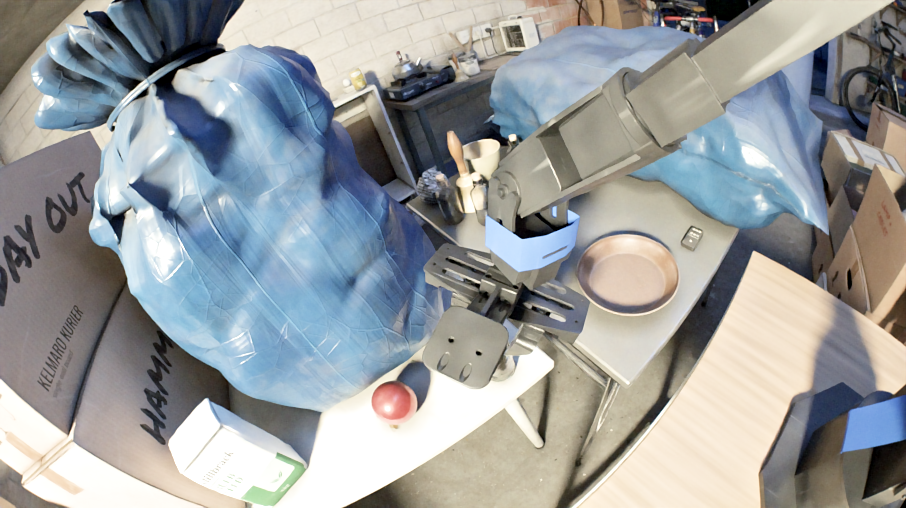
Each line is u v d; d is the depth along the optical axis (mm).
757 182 284
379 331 349
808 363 169
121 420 207
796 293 229
